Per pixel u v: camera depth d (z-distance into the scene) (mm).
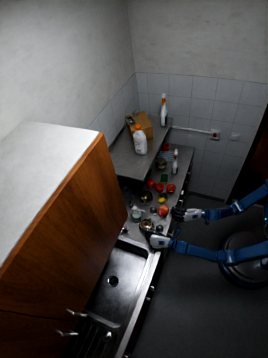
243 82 1414
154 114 1979
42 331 597
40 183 571
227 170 2162
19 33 688
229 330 1725
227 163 2087
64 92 1008
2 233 479
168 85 1686
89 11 997
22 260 464
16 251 446
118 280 1533
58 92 970
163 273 2172
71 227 636
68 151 646
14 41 682
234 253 1376
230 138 1829
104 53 1234
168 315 1900
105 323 1213
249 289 1929
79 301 811
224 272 1996
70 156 628
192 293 2000
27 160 646
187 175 2258
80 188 633
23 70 758
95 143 656
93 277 893
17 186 577
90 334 1169
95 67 1189
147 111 1984
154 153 1506
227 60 1349
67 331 765
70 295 727
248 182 2766
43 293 568
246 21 1107
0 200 551
